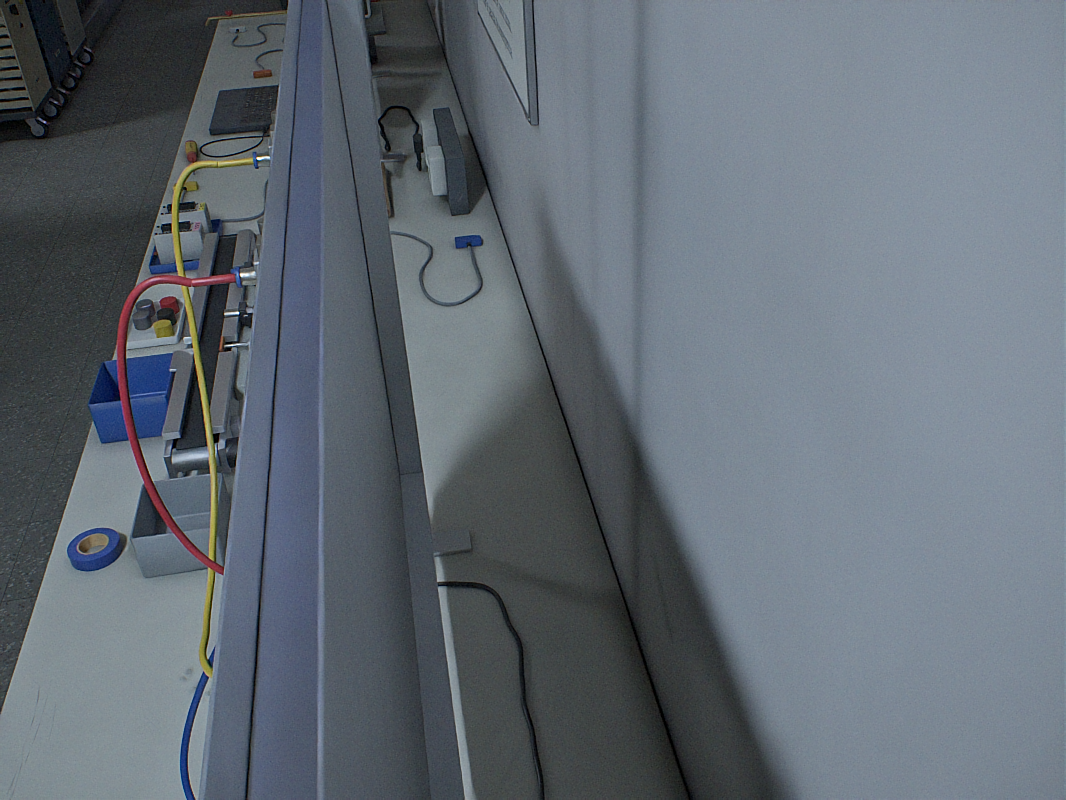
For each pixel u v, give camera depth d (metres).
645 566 1.168
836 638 0.619
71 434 3.169
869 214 0.502
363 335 0.840
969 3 0.395
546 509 1.474
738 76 0.658
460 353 1.827
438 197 2.386
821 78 0.536
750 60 0.633
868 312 0.518
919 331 0.468
